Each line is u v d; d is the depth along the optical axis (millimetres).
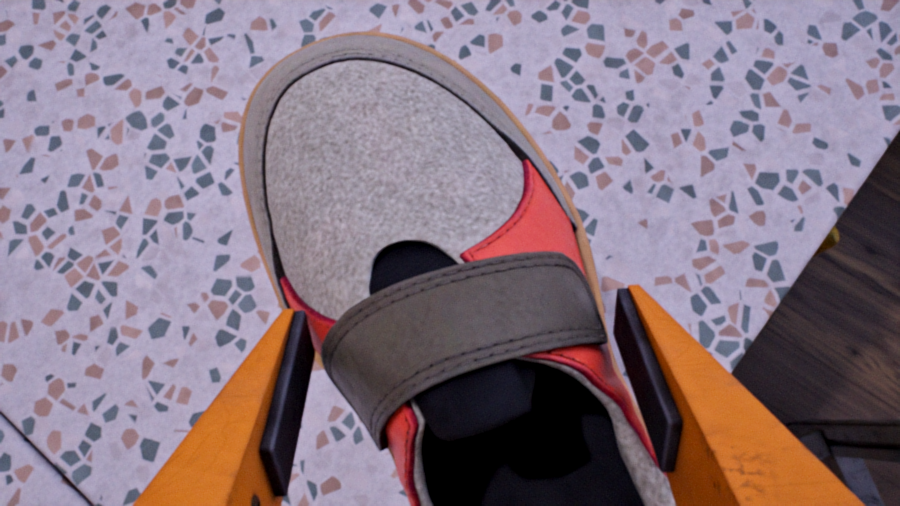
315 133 129
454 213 118
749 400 91
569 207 141
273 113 134
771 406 1079
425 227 116
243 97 238
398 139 126
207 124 236
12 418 215
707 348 209
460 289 106
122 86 241
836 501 75
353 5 245
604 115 229
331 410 210
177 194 230
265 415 100
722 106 228
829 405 1075
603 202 222
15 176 235
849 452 881
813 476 78
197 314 220
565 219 132
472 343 100
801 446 83
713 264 215
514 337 101
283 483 100
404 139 126
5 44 248
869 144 222
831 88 227
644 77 232
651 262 216
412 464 107
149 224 228
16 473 210
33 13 251
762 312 211
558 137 228
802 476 78
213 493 83
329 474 206
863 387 1079
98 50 246
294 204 127
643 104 229
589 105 230
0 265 227
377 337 106
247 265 223
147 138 236
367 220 119
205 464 88
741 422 87
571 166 225
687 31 235
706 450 85
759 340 1105
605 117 229
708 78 231
